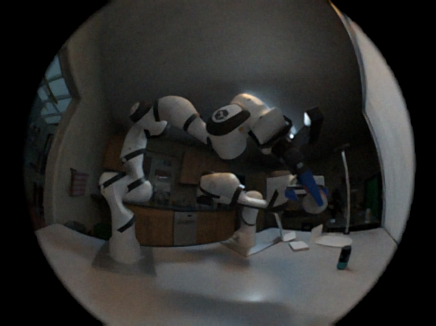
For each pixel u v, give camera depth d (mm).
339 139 1841
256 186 3446
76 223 536
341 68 501
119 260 259
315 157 3118
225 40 667
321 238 548
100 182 302
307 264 323
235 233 761
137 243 369
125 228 330
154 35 524
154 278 258
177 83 1181
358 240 268
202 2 273
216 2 279
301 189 271
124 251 292
